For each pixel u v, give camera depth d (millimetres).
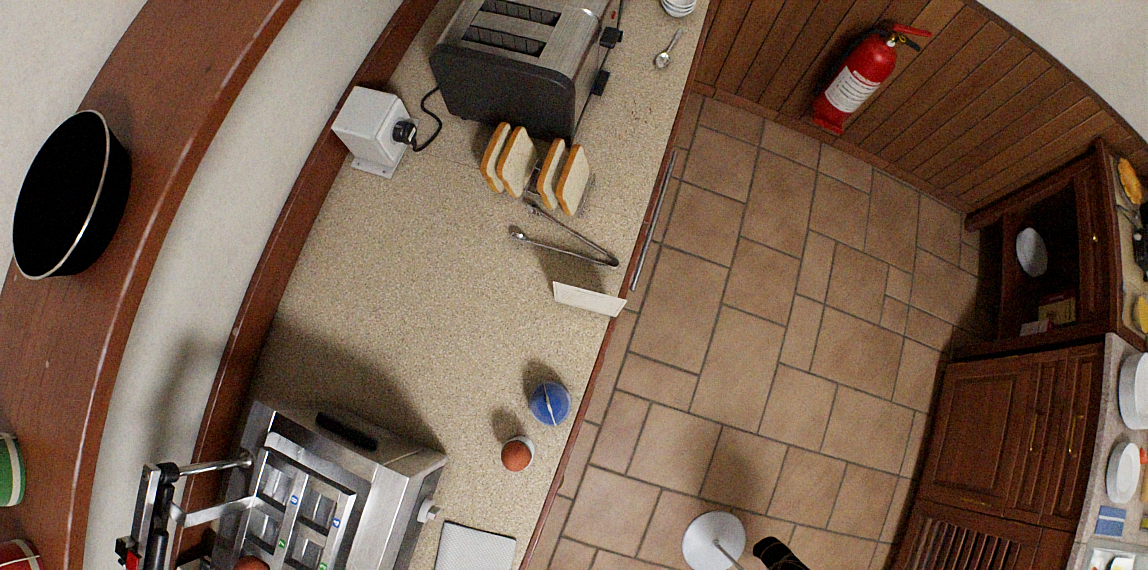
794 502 1545
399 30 854
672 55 908
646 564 1509
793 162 1834
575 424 756
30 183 259
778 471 1572
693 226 1772
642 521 1544
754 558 1503
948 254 1748
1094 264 972
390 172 847
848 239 1761
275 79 614
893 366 1647
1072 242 1389
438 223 830
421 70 903
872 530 1506
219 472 716
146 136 303
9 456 226
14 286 275
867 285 1719
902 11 1079
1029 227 1497
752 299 1711
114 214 273
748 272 1733
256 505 482
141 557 318
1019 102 1099
